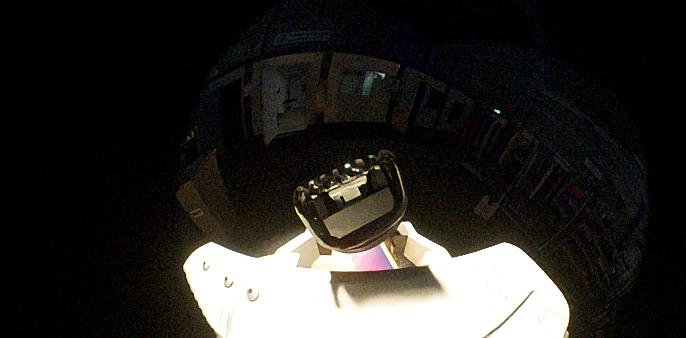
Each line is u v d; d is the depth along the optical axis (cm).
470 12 178.2
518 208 231.4
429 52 674.7
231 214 55.0
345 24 273.6
